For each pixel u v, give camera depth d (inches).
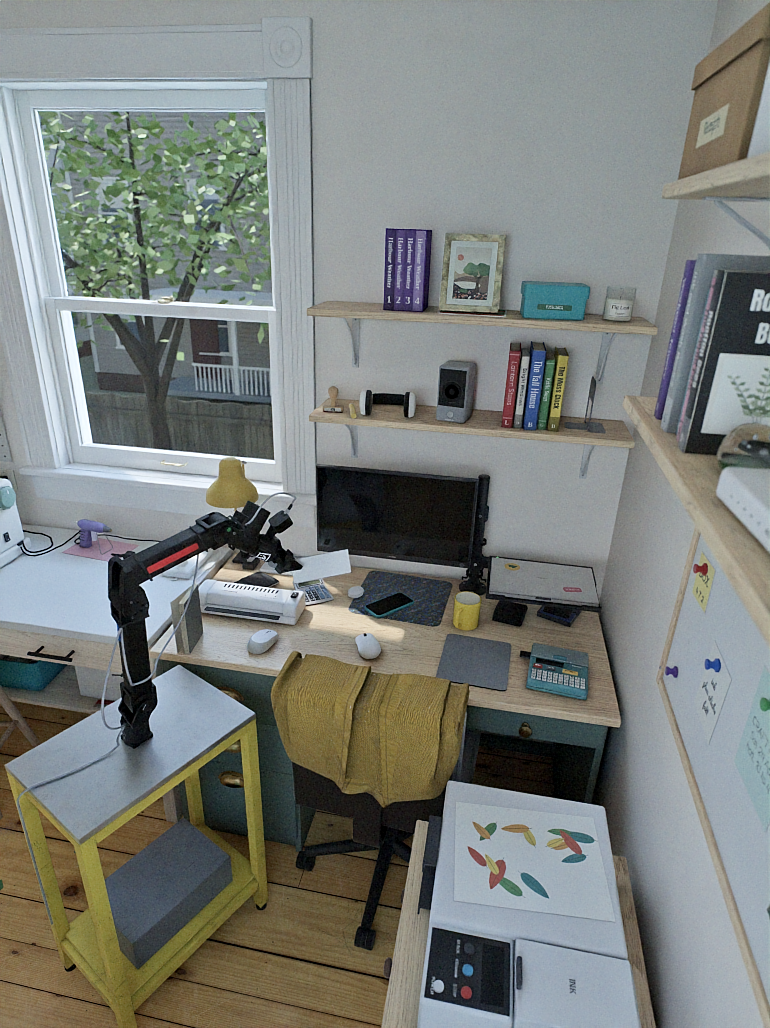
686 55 61.14
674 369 34.43
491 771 94.42
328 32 65.77
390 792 57.17
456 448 81.11
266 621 76.56
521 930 42.84
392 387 79.48
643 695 59.59
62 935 65.24
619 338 72.34
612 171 66.03
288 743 58.48
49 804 52.51
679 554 53.20
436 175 69.18
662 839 49.89
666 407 35.24
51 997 65.37
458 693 55.67
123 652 54.02
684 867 44.60
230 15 66.78
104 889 53.22
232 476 69.10
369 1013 64.90
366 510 78.68
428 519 77.61
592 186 66.89
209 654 70.40
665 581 56.39
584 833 49.84
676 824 47.11
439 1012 39.27
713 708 41.26
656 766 53.37
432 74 65.56
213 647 71.58
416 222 71.42
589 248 69.26
